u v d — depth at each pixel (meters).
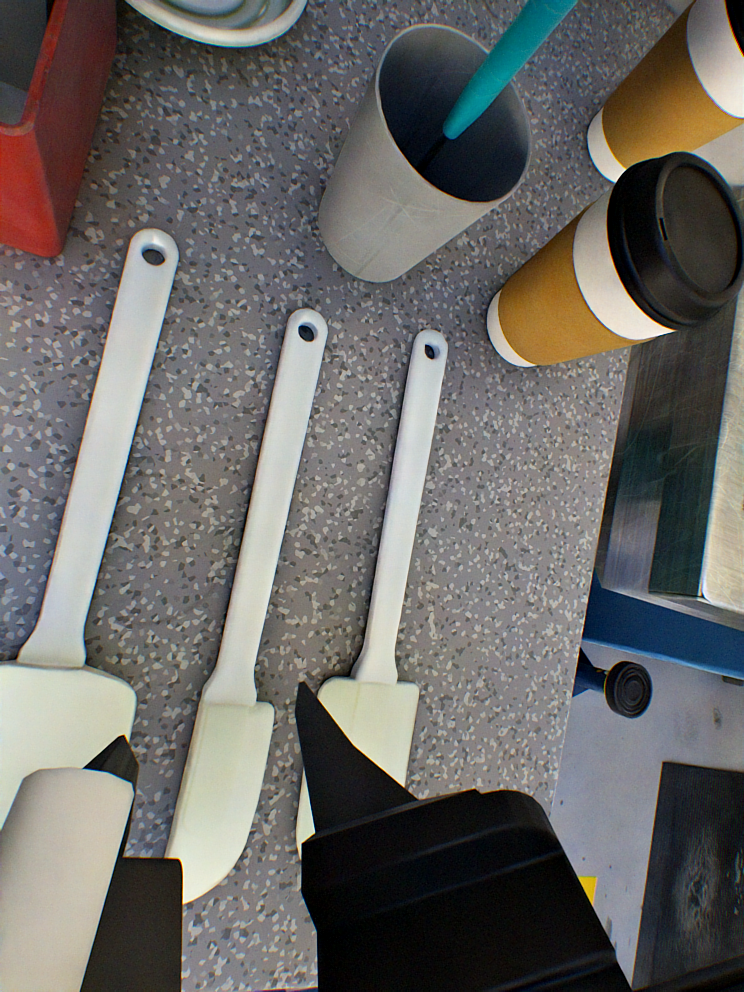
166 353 0.220
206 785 0.203
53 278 0.205
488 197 0.218
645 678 1.145
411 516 0.253
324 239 0.249
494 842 0.060
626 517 0.506
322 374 0.248
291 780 0.230
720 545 0.432
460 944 0.055
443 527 0.269
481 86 0.171
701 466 0.450
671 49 0.265
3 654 0.191
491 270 0.292
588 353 0.251
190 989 0.209
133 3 0.203
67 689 0.184
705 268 0.201
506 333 0.269
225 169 0.235
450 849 0.059
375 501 0.255
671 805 1.571
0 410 0.195
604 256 0.202
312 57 0.256
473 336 0.284
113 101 0.218
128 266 0.209
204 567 0.221
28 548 0.196
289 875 0.227
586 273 0.212
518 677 0.282
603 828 1.465
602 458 0.317
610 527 0.521
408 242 0.218
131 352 0.208
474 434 0.281
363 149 0.193
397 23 0.277
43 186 0.165
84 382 0.207
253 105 0.242
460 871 0.060
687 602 0.447
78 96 0.178
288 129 0.248
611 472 0.546
